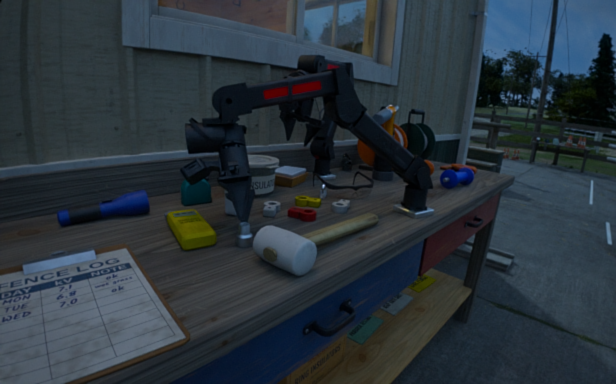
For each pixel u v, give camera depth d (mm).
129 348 328
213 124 625
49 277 438
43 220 652
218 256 562
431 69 2001
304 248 493
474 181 1333
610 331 1630
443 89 2201
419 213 826
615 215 4015
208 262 539
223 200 875
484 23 2248
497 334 1646
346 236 683
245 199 583
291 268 488
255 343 483
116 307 393
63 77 684
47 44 641
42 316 355
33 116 647
